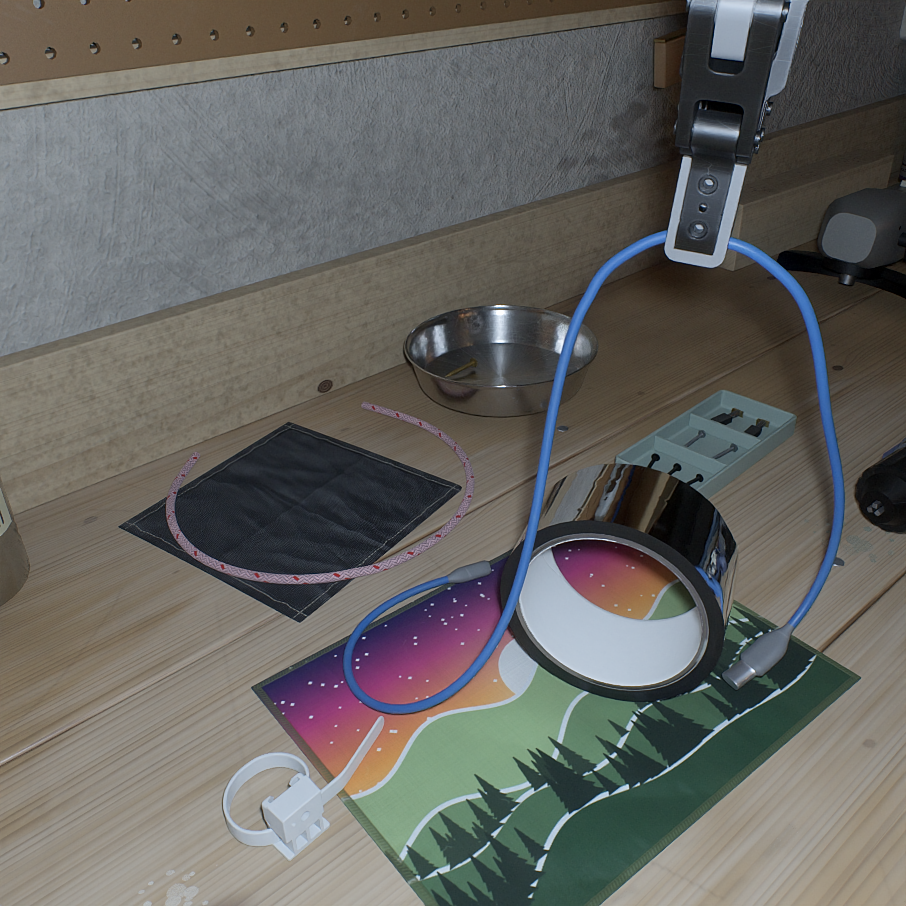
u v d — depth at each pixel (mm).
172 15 521
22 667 457
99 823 377
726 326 805
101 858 363
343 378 715
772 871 351
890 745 402
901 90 1219
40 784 395
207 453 636
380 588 504
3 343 552
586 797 380
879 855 356
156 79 526
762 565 513
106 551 540
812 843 361
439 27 649
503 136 764
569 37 772
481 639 464
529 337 750
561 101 794
